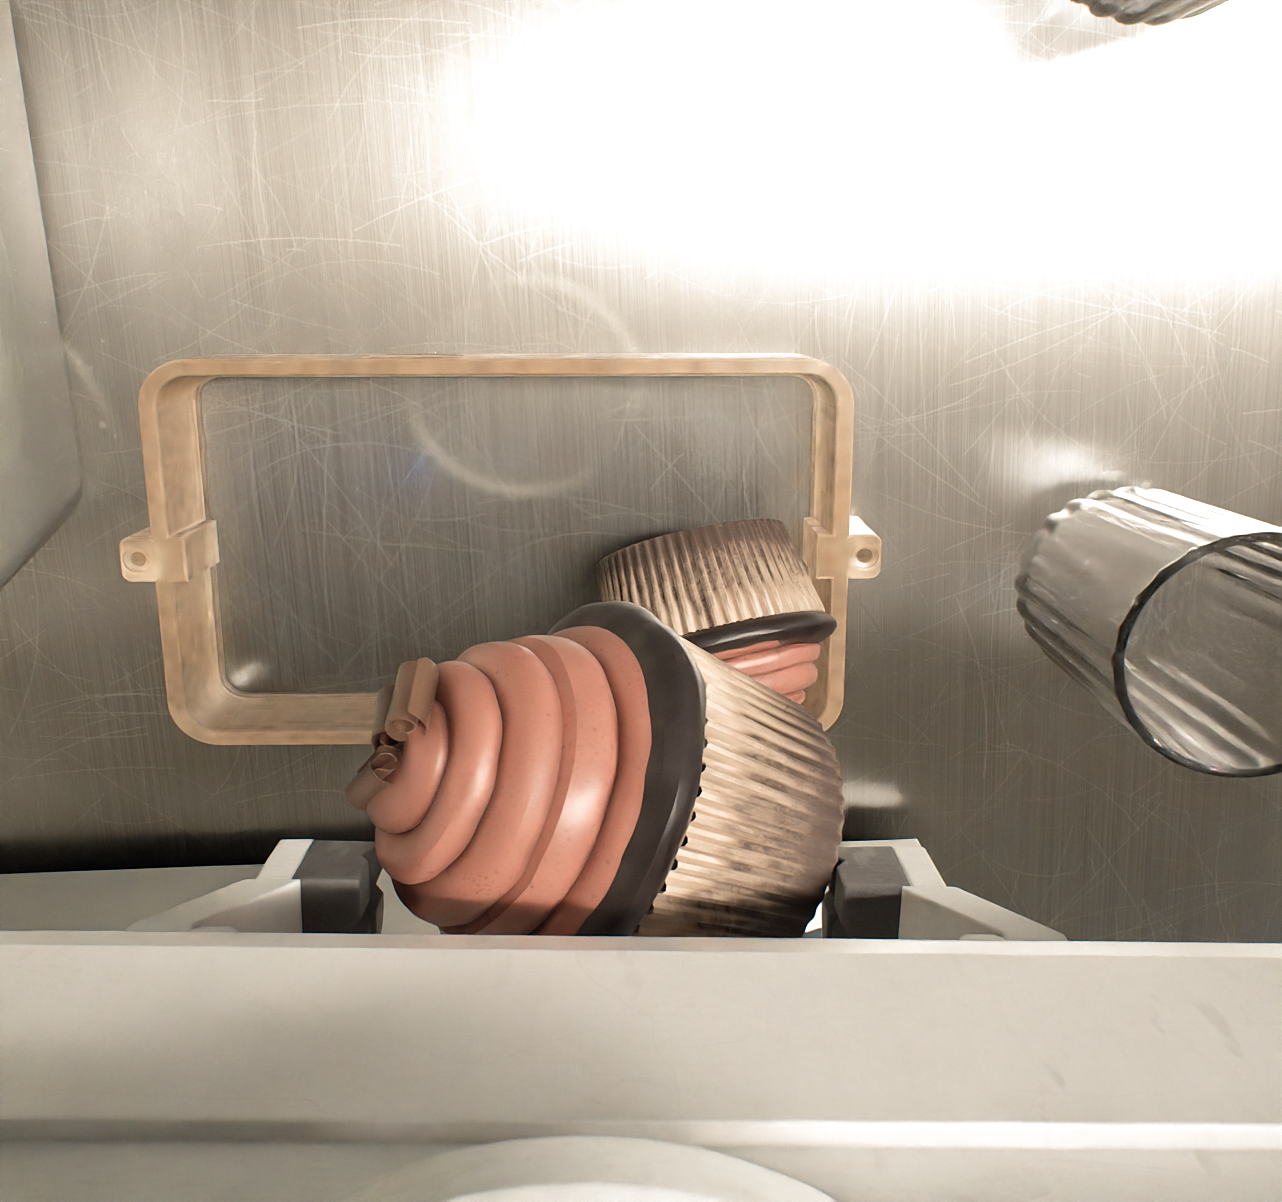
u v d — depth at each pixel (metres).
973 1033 0.135
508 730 0.179
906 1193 0.114
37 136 0.373
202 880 0.403
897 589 0.411
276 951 0.148
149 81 0.369
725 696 0.191
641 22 0.368
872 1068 0.128
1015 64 0.372
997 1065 0.129
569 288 0.386
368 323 0.387
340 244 0.382
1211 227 0.385
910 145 0.377
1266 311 0.391
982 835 0.432
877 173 0.379
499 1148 0.096
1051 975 0.146
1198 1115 0.122
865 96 0.374
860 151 0.378
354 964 0.146
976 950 0.152
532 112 0.373
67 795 0.423
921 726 0.422
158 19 0.365
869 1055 0.131
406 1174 0.096
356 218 0.380
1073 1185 0.116
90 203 0.377
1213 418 0.399
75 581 0.405
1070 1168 0.118
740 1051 0.131
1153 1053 0.132
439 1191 0.093
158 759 0.421
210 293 0.384
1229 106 0.376
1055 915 0.440
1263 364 0.395
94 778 0.422
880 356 0.392
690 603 0.347
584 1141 0.096
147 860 0.429
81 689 0.414
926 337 0.391
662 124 0.375
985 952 0.151
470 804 0.175
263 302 0.385
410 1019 0.135
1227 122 0.377
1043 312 0.390
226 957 0.146
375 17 0.366
